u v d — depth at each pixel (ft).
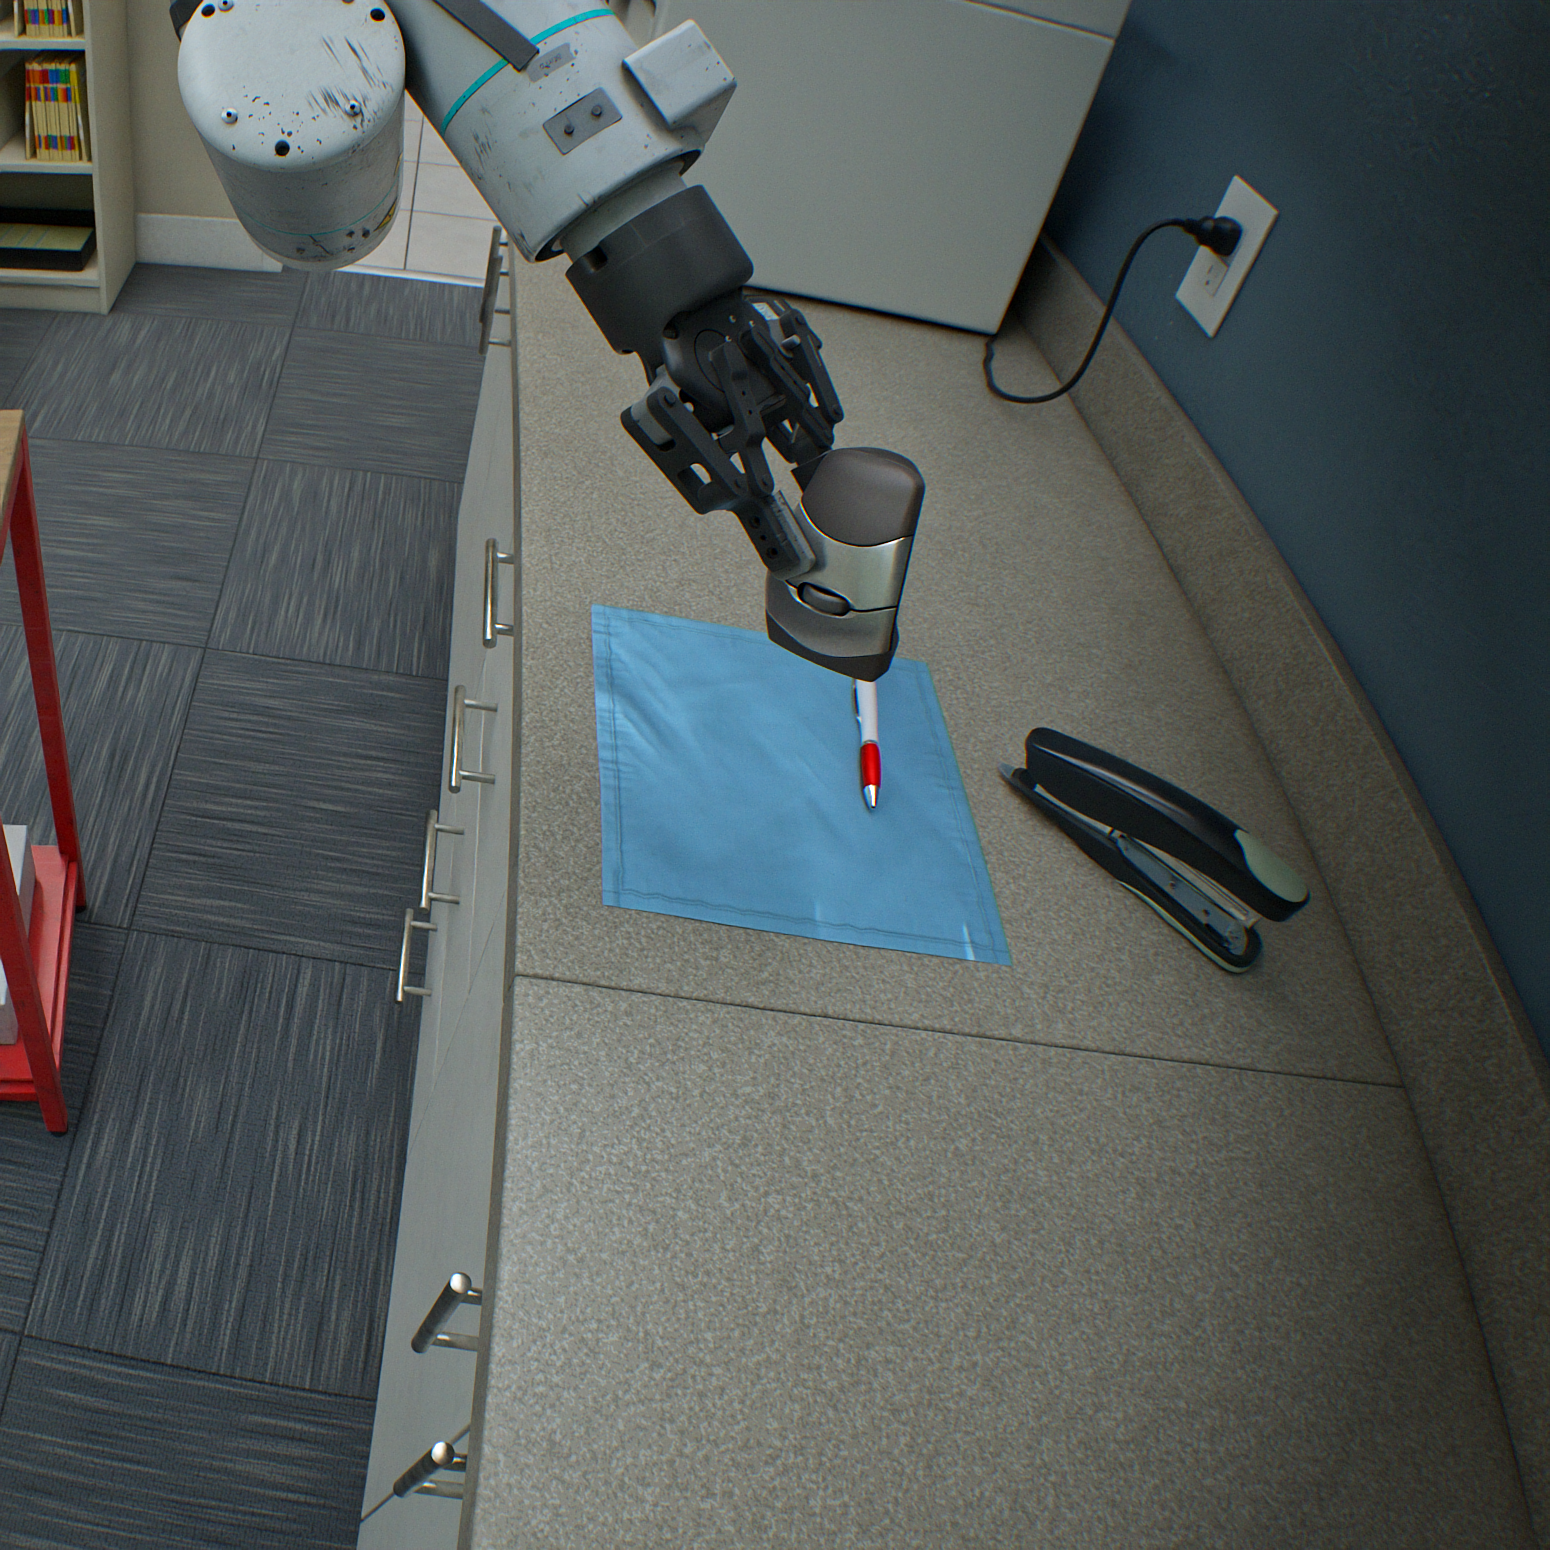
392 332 9.181
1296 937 1.989
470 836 4.084
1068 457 3.084
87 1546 3.928
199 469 7.954
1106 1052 1.861
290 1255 4.633
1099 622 2.600
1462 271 1.717
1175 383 2.811
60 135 8.273
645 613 2.582
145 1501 4.032
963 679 2.461
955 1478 1.432
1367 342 2.026
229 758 6.300
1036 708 2.404
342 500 7.720
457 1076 3.421
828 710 2.393
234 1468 4.106
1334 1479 1.337
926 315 3.523
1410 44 1.772
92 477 7.912
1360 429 2.065
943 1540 1.379
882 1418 1.500
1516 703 1.615
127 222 9.500
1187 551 2.678
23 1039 4.269
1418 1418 1.369
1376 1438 1.364
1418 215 1.826
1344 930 1.993
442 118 1.569
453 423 8.323
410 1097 5.065
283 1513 3.997
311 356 8.924
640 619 2.569
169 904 5.720
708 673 2.461
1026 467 3.033
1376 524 2.020
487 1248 1.799
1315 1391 1.430
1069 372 3.316
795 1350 1.576
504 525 4.274
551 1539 1.434
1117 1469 1.407
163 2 8.206
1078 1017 1.904
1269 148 2.317
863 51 2.927
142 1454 4.143
